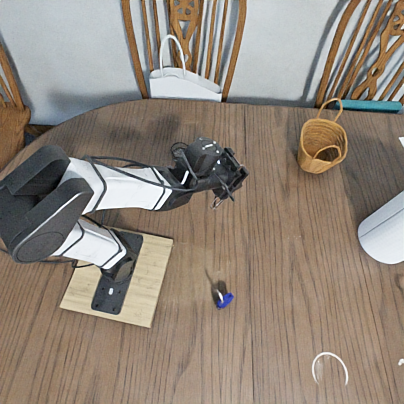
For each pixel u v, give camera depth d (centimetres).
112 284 67.4
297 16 116.0
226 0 101.5
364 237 76.2
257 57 132.8
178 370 62.0
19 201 33.9
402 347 66.2
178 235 76.8
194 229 77.9
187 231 77.5
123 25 122.4
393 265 75.6
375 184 87.7
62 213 32.4
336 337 66.6
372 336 67.1
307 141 92.6
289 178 87.3
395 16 103.7
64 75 146.6
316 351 65.0
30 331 64.3
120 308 65.0
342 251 76.8
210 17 117.9
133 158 88.2
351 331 67.4
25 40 130.6
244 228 78.7
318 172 87.1
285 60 133.5
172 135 93.3
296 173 88.3
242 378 61.8
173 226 78.0
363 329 67.7
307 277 73.0
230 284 71.3
